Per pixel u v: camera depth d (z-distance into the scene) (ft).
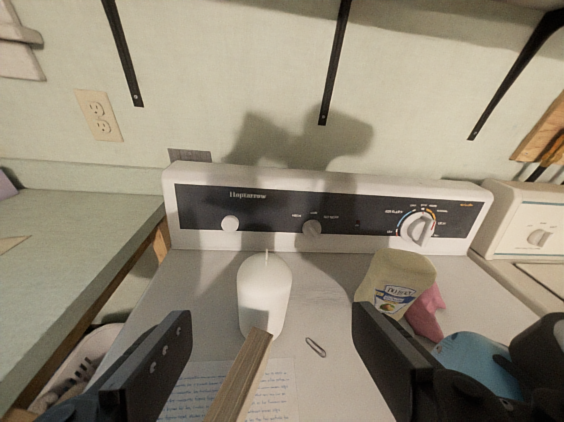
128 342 0.835
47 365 0.991
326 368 0.828
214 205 1.222
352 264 1.362
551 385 0.238
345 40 1.347
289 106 1.558
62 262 1.136
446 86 1.554
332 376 0.807
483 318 1.108
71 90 1.401
